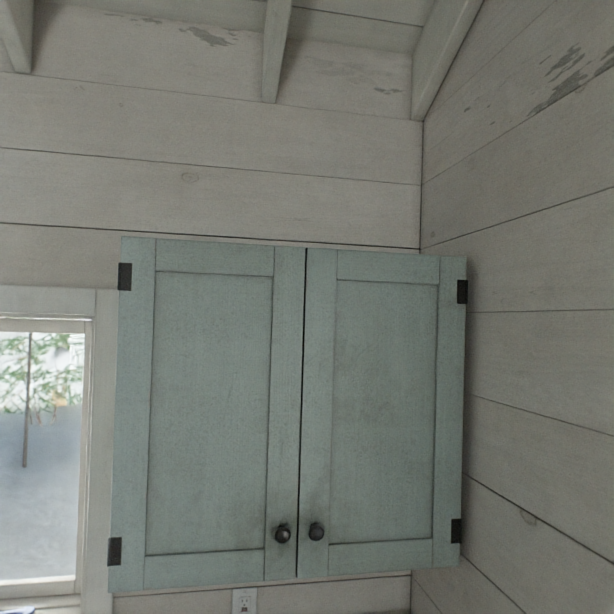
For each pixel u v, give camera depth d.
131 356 0.992
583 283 0.820
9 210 1.245
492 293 1.083
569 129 0.864
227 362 1.037
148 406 0.997
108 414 1.269
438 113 1.373
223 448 1.033
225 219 1.352
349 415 1.089
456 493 1.129
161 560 0.998
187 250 1.016
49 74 1.271
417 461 1.120
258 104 1.374
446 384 1.127
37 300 1.239
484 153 1.133
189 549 1.017
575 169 0.846
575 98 0.852
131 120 1.306
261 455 1.049
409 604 1.445
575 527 0.820
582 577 0.800
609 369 0.761
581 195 0.830
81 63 1.287
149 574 0.993
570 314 0.847
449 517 1.125
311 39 1.408
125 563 0.984
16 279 1.246
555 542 0.863
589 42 0.824
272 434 1.046
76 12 1.286
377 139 1.442
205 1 1.295
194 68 1.344
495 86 1.097
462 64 1.250
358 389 1.094
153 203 1.315
